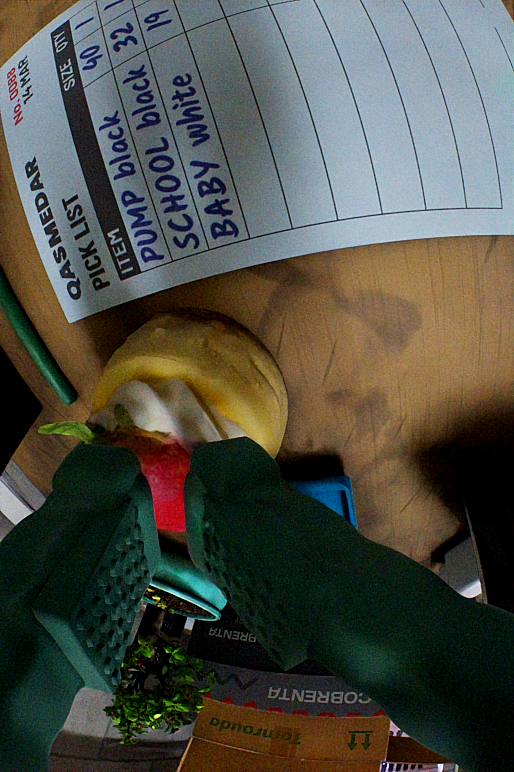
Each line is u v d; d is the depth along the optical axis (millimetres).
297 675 219
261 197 85
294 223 88
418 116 59
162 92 66
